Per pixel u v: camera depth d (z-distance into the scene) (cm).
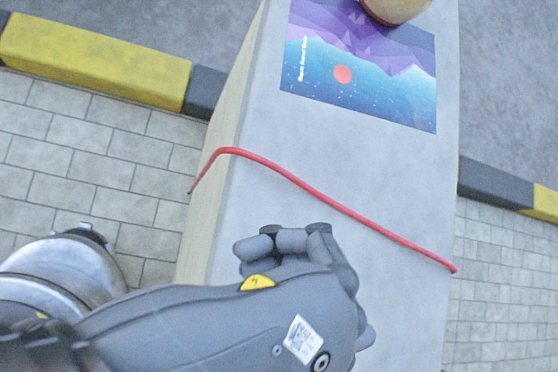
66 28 91.9
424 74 34.3
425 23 35.8
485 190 145.9
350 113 30.0
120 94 104.0
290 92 28.0
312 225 14.9
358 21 32.1
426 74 34.4
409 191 31.1
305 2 30.1
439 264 31.1
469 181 142.7
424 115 33.3
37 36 88.4
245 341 7.9
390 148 31.0
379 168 30.2
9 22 85.7
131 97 105.2
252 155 24.8
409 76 33.4
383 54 32.6
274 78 27.7
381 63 32.3
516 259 165.9
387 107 31.6
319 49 29.8
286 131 27.3
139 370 6.7
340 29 31.1
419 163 32.1
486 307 152.6
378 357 27.2
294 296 9.1
